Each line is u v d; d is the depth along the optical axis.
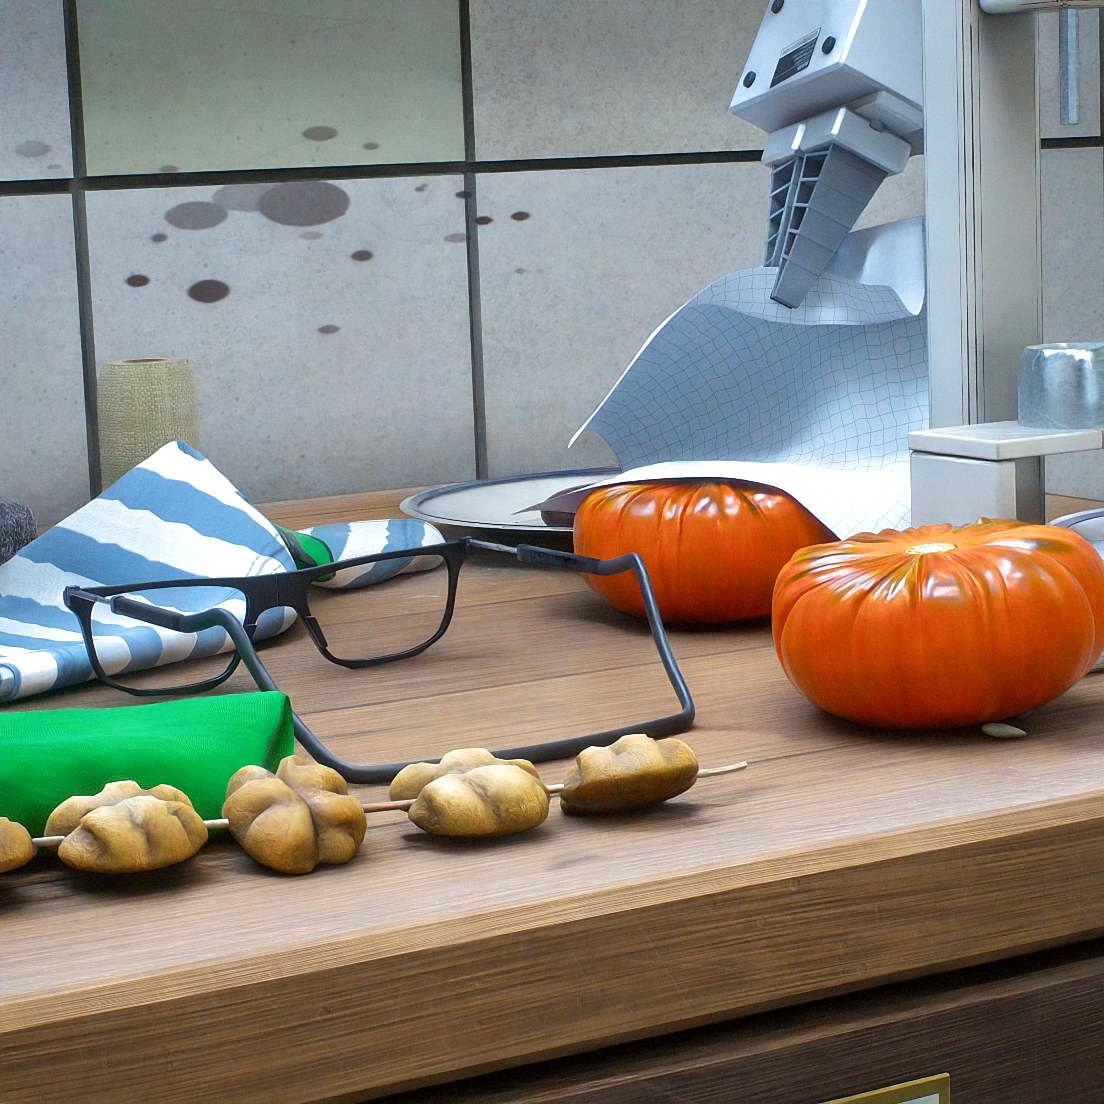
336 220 1.321
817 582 0.745
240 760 0.656
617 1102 0.609
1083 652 0.736
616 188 1.395
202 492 0.949
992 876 0.653
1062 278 1.543
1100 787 0.681
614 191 1.394
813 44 0.943
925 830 0.647
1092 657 0.748
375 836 0.660
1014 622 0.723
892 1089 0.645
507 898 0.601
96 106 1.255
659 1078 0.614
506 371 1.375
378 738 0.770
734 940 0.619
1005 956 0.662
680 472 0.926
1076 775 0.695
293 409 1.320
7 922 0.598
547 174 1.375
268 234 1.304
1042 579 0.727
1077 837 0.665
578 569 0.832
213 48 1.280
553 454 1.393
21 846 0.606
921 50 0.929
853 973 0.636
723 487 0.907
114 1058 0.547
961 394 0.893
